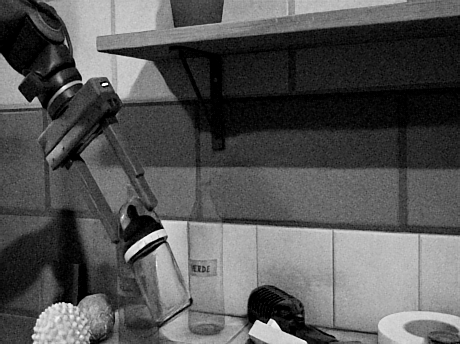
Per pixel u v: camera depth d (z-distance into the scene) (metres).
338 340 0.896
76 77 0.828
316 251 1.020
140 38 0.938
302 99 1.027
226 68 1.084
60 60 0.813
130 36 0.945
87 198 0.835
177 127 1.137
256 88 1.061
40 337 0.833
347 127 0.995
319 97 1.015
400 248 0.959
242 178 1.084
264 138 1.060
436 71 0.930
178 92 1.130
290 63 1.033
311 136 1.023
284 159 1.046
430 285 0.942
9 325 1.359
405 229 0.966
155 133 1.159
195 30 0.895
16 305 1.346
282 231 1.045
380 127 0.972
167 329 1.037
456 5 0.736
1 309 1.368
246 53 1.066
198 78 1.110
